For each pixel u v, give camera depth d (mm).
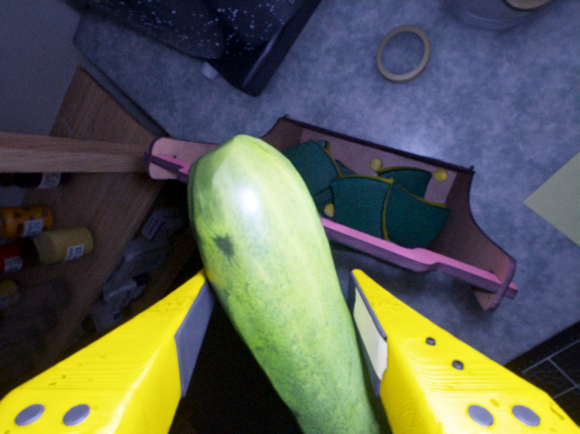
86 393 62
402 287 505
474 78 430
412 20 446
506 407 60
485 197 446
